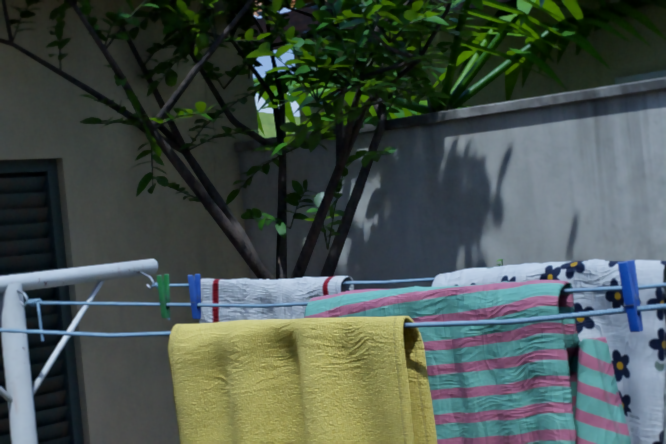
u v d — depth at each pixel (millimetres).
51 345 4427
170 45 4852
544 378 1845
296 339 1698
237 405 1744
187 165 4873
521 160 4337
